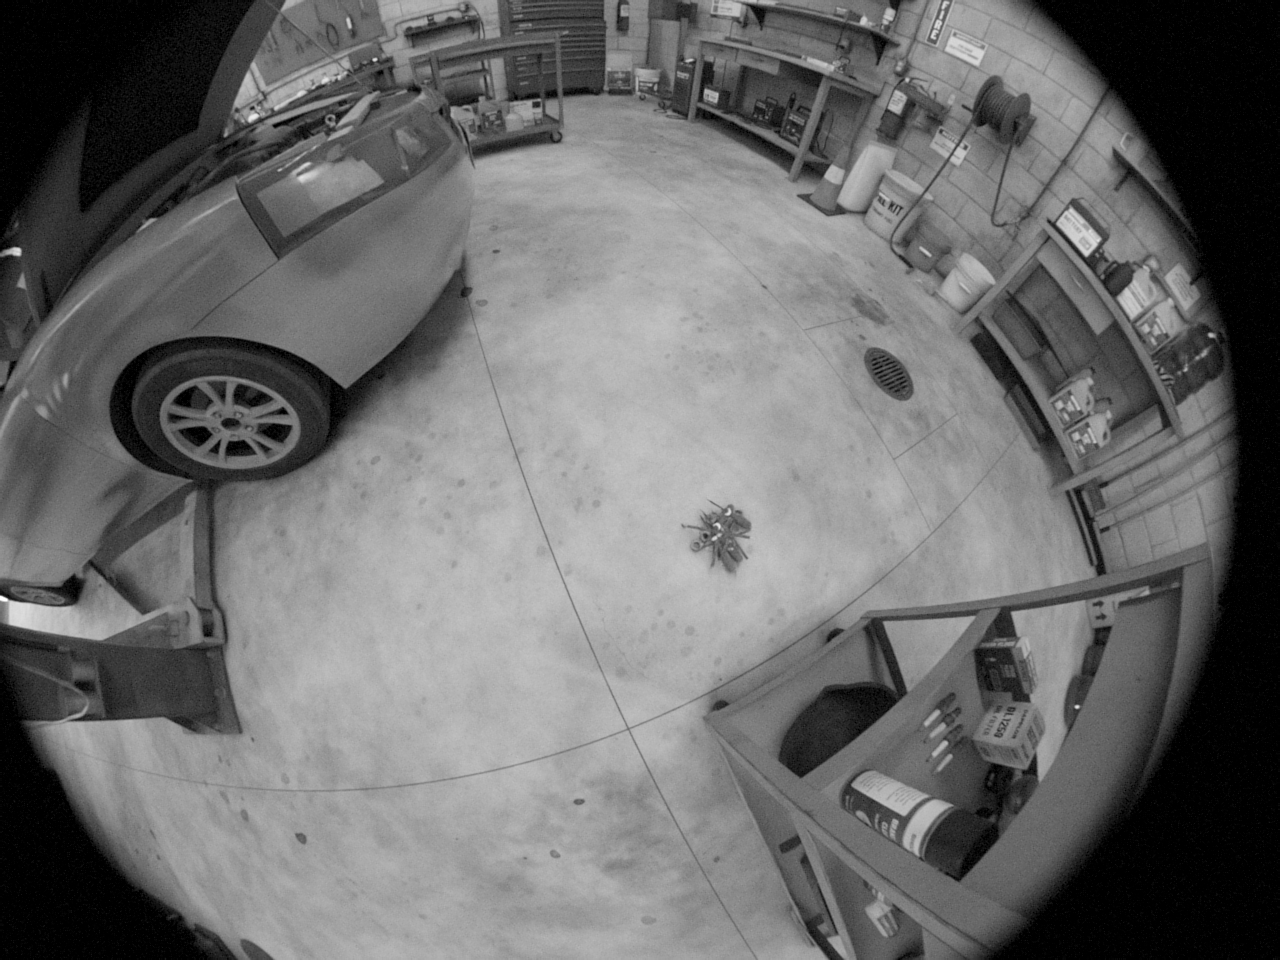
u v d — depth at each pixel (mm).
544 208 1506
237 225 330
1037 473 972
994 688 278
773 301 1251
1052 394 939
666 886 500
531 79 2362
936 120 905
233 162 370
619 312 1193
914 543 872
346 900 372
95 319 203
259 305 471
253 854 360
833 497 935
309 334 610
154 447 508
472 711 711
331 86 1468
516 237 1395
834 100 1423
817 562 861
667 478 955
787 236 1477
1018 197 748
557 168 1734
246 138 633
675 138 2062
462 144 747
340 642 754
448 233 760
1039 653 646
